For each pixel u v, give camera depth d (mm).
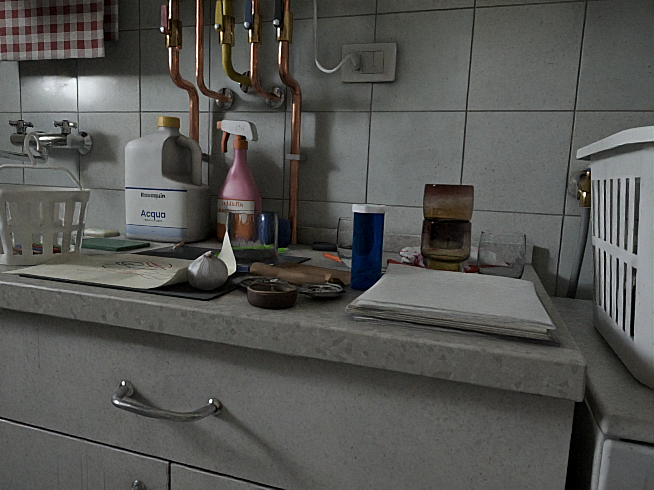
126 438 628
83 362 636
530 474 473
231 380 568
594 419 472
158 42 1189
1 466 708
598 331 695
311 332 502
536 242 972
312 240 1101
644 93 887
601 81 906
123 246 916
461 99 986
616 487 439
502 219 987
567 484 565
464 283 635
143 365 606
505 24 945
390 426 513
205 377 579
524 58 941
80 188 785
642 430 429
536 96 942
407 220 1048
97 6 1115
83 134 1276
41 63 1308
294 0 1071
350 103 1058
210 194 1109
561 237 958
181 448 602
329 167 1089
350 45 1034
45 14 1161
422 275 660
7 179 1393
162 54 1189
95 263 760
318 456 544
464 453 491
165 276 687
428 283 636
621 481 437
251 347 526
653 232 469
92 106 1272
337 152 1079
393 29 1012
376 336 480
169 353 592
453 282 639
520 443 473
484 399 479
